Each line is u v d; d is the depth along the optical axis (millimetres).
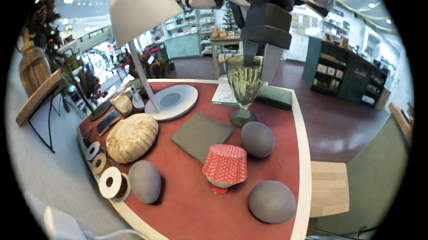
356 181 187
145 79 252
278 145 209
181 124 296
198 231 112
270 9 104
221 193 156
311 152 798
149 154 233
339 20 1172
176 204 149
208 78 2240
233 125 271
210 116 305
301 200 115
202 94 394
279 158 187
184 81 502
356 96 1004
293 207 85
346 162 546
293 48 2441
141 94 409
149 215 130
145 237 92
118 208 129
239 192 156
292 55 2585
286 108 286
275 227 96
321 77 1401
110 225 81
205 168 150
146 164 161
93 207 88
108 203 148
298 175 150
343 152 637
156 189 142
